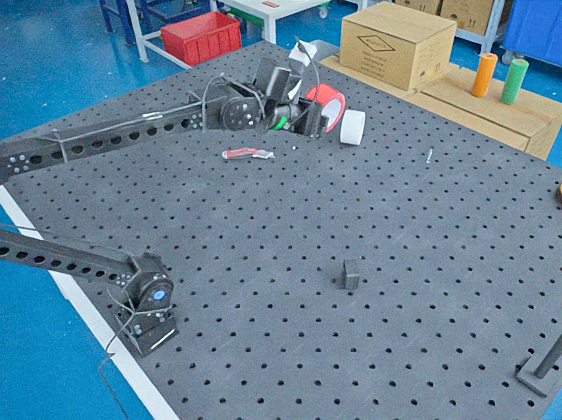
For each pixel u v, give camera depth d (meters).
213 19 4.006
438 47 2.307
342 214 1.244
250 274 1.096
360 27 2.330
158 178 1.373
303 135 0.862
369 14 2.414
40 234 1.208
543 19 3.238
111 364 1.800
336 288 1.061
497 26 3.587
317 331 0.978
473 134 1.520
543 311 1.005
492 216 1.228
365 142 1.492
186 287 1.071
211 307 1.029
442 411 0.849
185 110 0.716
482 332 0.970
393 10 2.452
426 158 1.423
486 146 1.464
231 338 0.970
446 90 2.317
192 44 3.613
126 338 0.950
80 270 0.763
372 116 1.608
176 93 1.754
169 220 1.238
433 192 1.304
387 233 1.188
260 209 1.264
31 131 1.576
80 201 1.302
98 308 1.032
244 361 0.930
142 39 3.661
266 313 1.014
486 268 1.097
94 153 0.660
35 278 2.126
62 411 1.667
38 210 1.277
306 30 4.225
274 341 0.963
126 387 1.730
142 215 1.255
